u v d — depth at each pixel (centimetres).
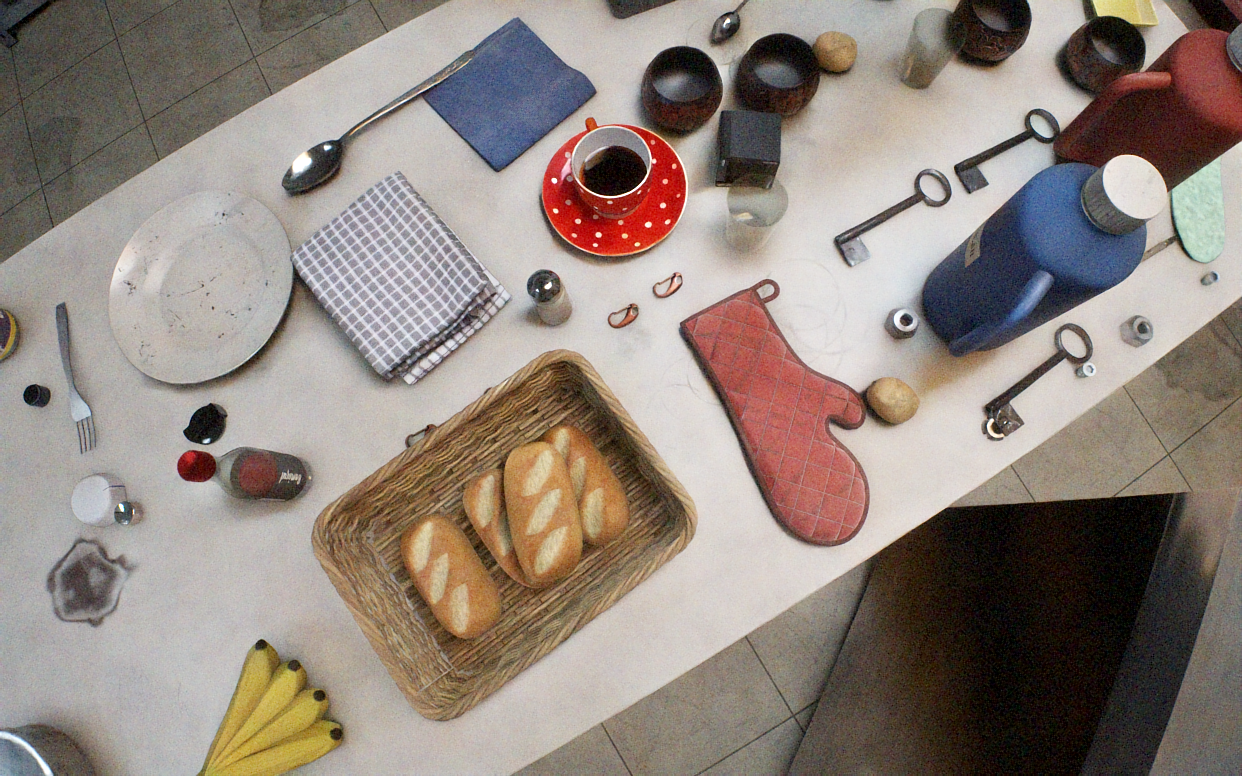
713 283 73.0
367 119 76.1
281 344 72.4
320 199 76.1
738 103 77.7
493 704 64.1
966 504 140.0
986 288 58.8
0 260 157.5
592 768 130.3
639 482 67.8
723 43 79.5
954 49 78.9
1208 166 74.4
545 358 62.3
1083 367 68.4
